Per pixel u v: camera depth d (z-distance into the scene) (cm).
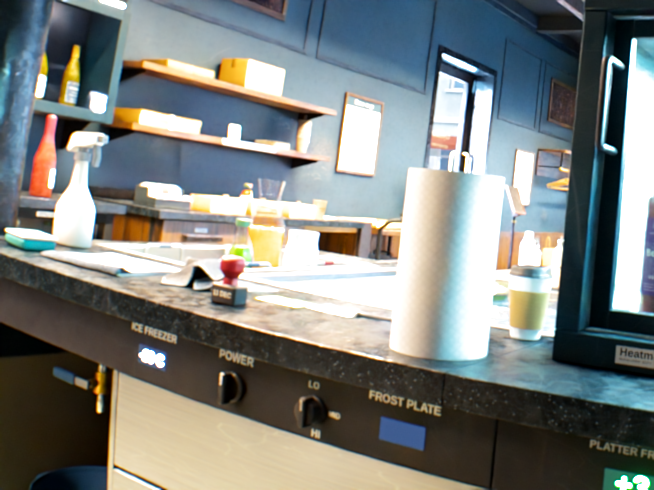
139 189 312.7
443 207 90.1
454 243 89.6
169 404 97.0
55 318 108.4
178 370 97.0
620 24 102.3
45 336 108.6
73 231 139.1
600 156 98.9
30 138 292.6
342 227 417.7
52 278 107.3
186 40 375.9
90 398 151.5
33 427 136.9
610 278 95.9
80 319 106.1
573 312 93.7
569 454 76.3
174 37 368.3
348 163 506.5
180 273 118.0
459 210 90.3
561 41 854.1
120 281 109.2
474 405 79.0
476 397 79.1
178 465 94.6
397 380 82.7
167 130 337.2
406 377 82.4
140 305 99.1
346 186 506.2
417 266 89.5
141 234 304.5
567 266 95.1
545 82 823.4
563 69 871.3
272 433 90.1
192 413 95.3
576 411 75.0
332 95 490.8
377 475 83.9
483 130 700.9
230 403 92.8
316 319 103.6
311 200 472.3
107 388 130.2
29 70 148.1
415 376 82.1
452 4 634.1
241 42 413.3
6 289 114.6
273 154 432.1
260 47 427.6
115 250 145.7
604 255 96.8
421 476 81.9
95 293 103.0
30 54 148.0
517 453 78.3
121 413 100.1
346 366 85.4
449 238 89.6
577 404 75.2
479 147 698.9
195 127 355.9
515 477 77.8
